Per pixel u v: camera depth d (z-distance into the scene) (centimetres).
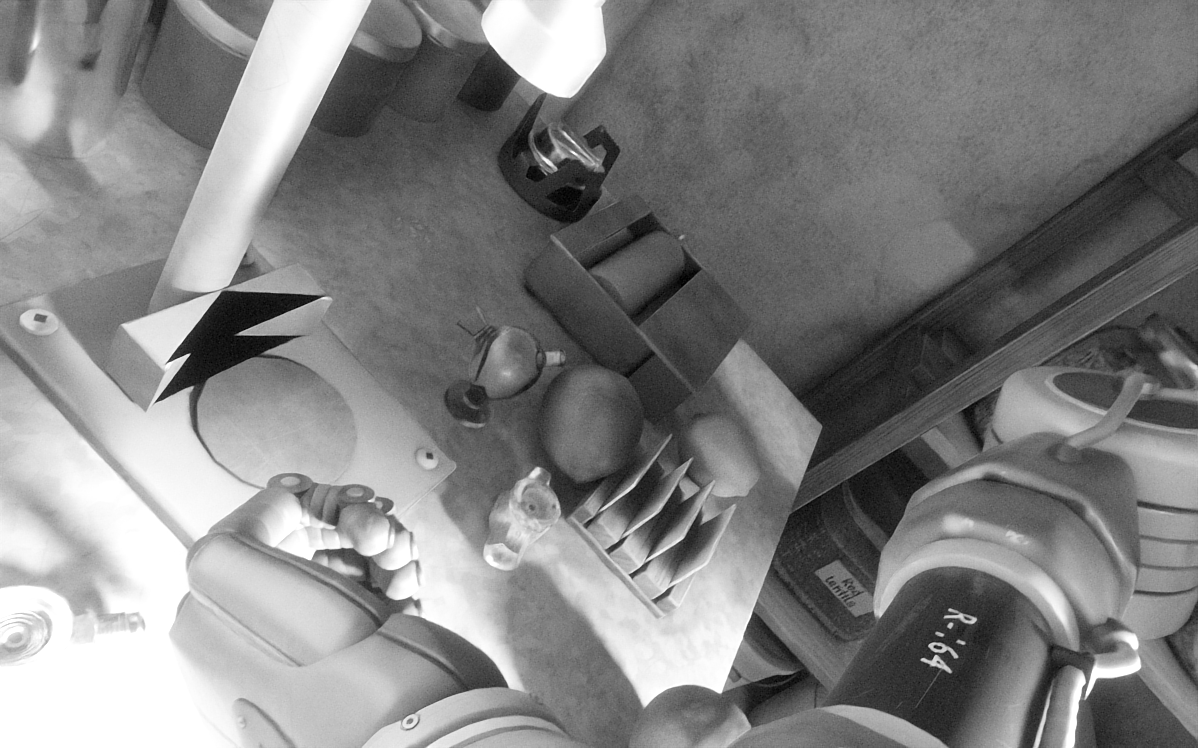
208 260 33.4
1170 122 103.0
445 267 54.9
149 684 29.0
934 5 108.8
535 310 58.9
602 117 136.5
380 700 15.8
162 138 44.8
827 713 15.1
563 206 71.0
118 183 41.1
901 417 94.1
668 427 61.4
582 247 57.7
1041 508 23.8
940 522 23.9
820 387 136.0
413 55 54.0
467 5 62.6
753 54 121.6
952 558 22.6
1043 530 22.7
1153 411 29.8
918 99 114.5
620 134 136.4
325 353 41.9
